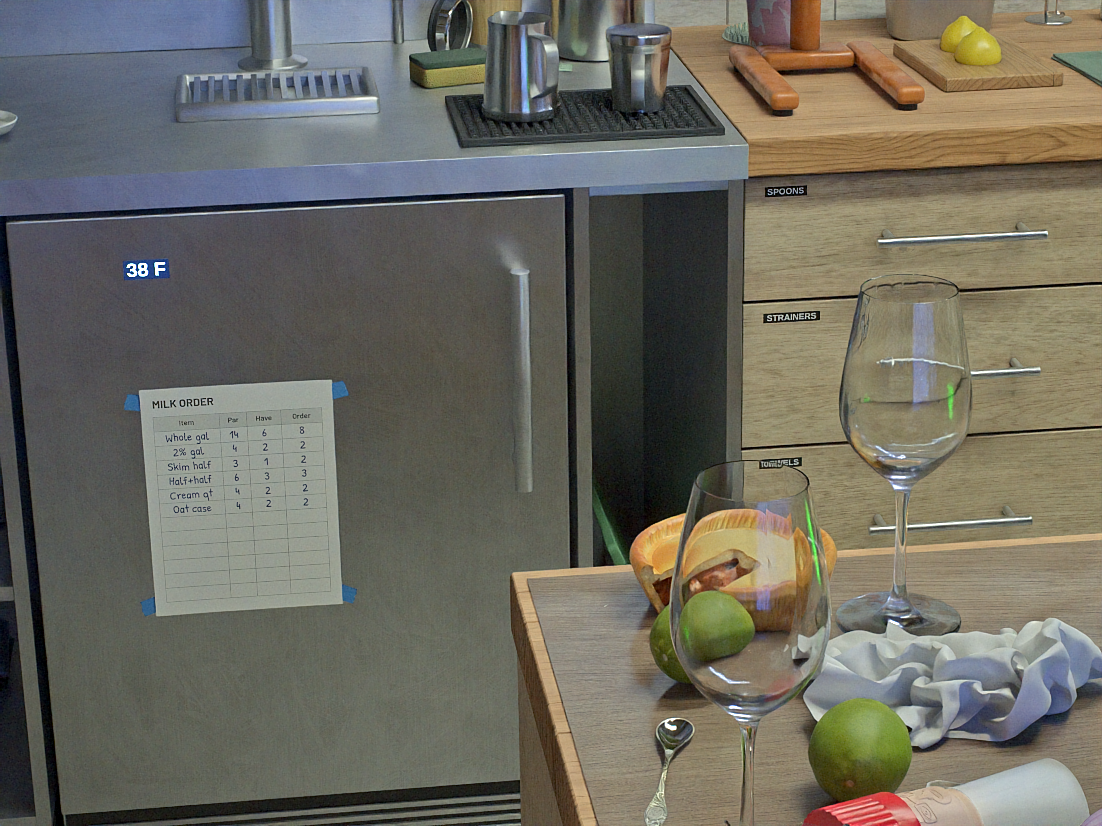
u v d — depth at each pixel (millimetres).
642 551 1644
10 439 2874
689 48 3317
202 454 2886
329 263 2829
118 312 2817
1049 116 2940
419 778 3065
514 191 2851
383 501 2935
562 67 3208
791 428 3011
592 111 2967
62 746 2990
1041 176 2942
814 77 3148
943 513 3076
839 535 3068
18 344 2815
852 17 3478
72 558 2910
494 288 2864
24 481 2958
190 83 3108
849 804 1288
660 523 1682
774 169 2877
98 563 2916
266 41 3228
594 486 3247
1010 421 3045
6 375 2847
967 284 2977
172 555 2924
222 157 2823
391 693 3021
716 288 2991
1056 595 1668
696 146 2836
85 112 3035
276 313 2841
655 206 3405
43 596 2922
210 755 3019
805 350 2979
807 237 2931
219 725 3007
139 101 3084
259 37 3229
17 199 2755
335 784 3053
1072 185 2951
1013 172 2936
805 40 3150
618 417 3621
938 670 1489
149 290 2813
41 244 2779
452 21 3271
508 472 2943
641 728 1501
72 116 3017
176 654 2968
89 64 3284
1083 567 1709
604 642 1612
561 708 1529
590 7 3216
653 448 3549
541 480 2952
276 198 2791
